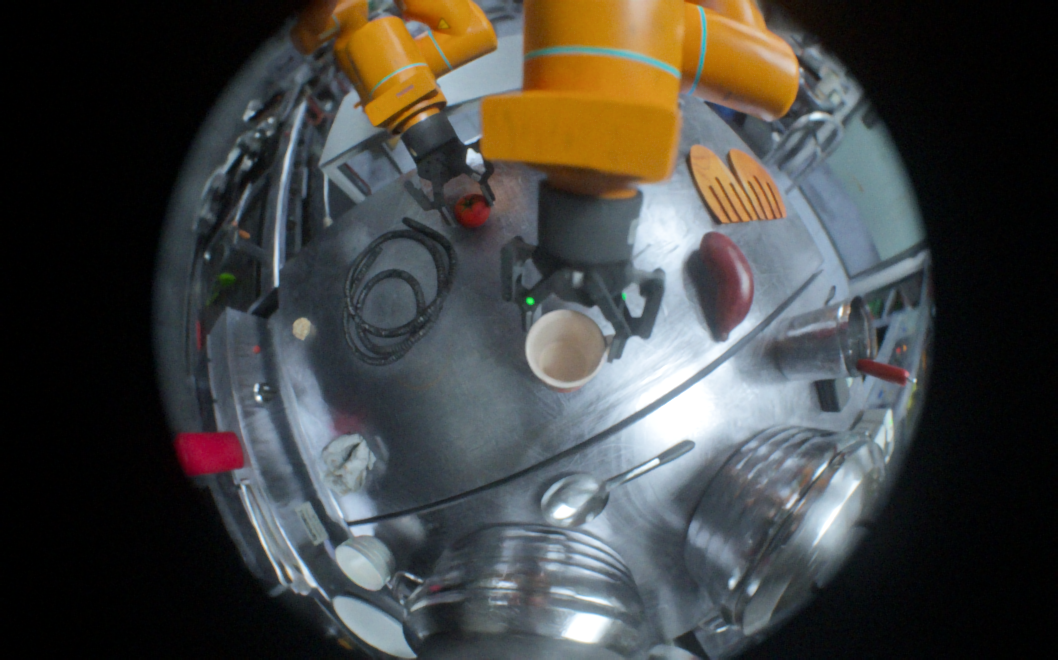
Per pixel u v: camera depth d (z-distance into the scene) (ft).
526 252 0.755
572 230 0.548
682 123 1.568
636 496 1.119
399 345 1.224
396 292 1.387
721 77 0.420
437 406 1.256
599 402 1.228
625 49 0.275
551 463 1.202
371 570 0.889
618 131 0.323
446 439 1.222
